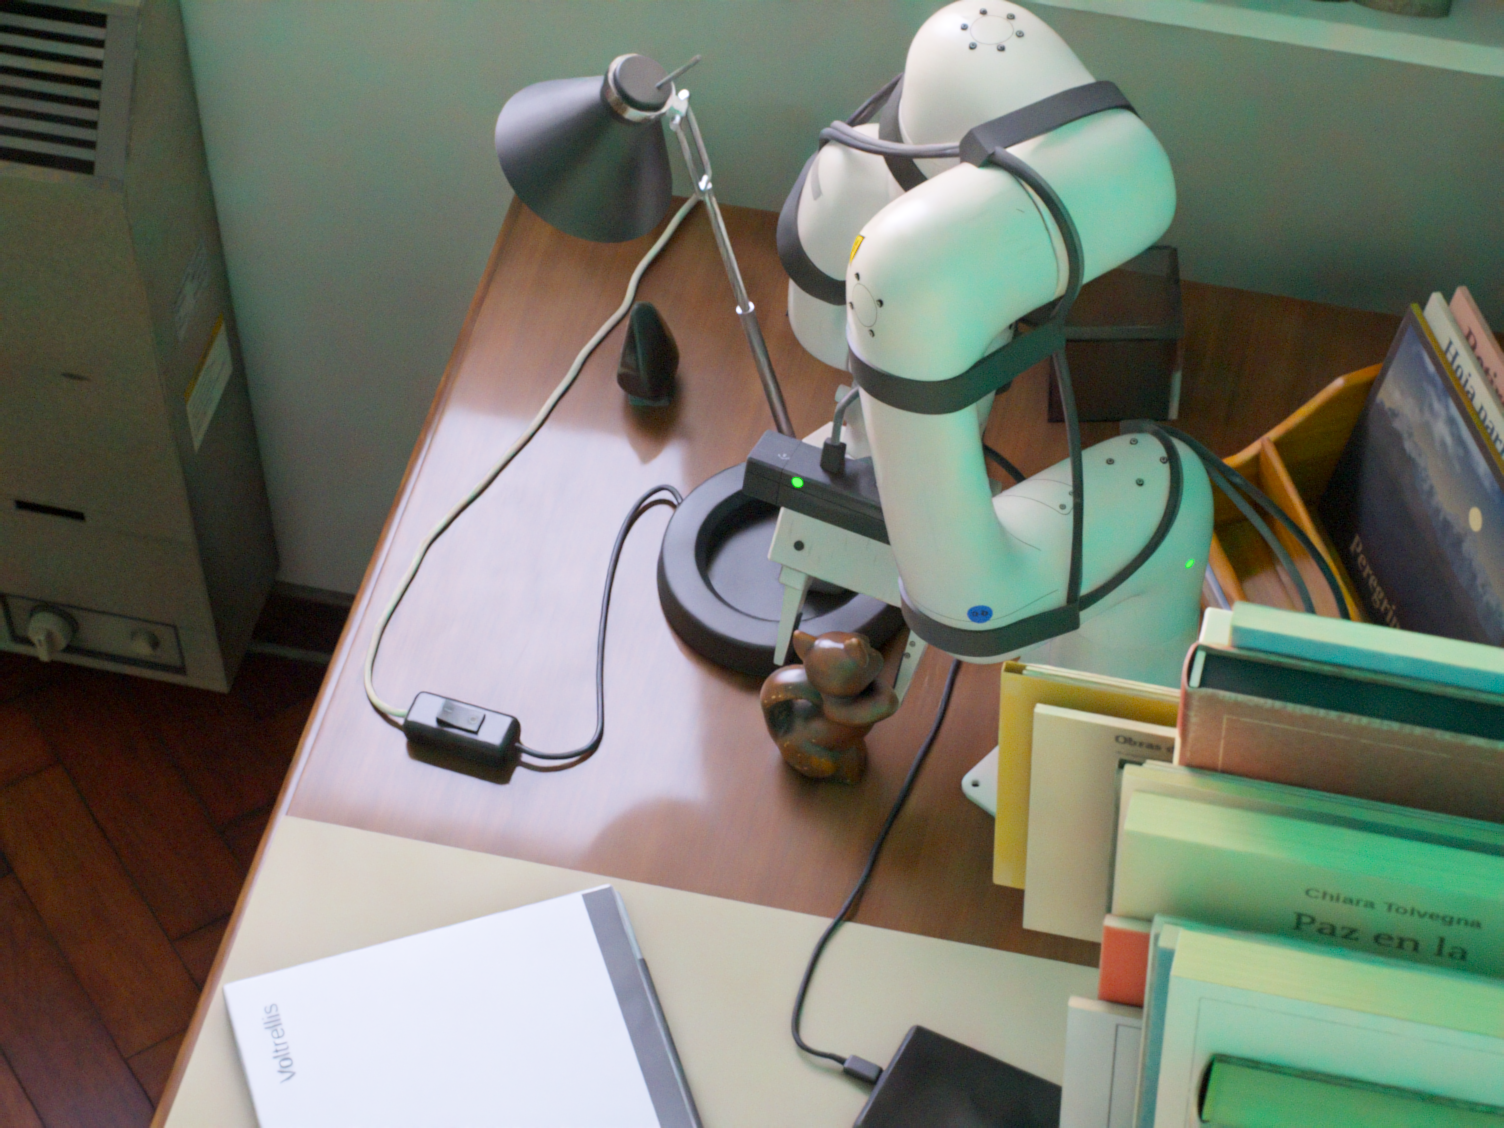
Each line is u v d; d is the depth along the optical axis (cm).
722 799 234.3
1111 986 156.8
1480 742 148.2
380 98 281.0
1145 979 155.9
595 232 217.6
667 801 234.3
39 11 281.4
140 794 325.3
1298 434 239.9
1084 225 198.9
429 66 277.3
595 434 251.6
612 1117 219.1
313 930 229.0
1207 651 151.6
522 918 227.2
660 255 260.7
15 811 324.6
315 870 231.5
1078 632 218.9
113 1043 310.8
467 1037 222.4
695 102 273.6
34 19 272.7
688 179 279.7
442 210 288.5
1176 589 215.5
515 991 224.2
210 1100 222.2
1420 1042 145.3
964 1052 221.6
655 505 247.9
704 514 244.1
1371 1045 146.3
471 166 284.1
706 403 252.9
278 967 227.5
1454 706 149.6
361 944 228.3
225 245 297.3
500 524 247.3
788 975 226.4
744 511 246.0
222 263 297.5
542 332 256.9
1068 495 210.9
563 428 251.9
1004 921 228.6
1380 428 237.0
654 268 260.1
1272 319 256.0
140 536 304.5
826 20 264.7
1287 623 150.6
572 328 257.1
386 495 315.9
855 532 220.8
